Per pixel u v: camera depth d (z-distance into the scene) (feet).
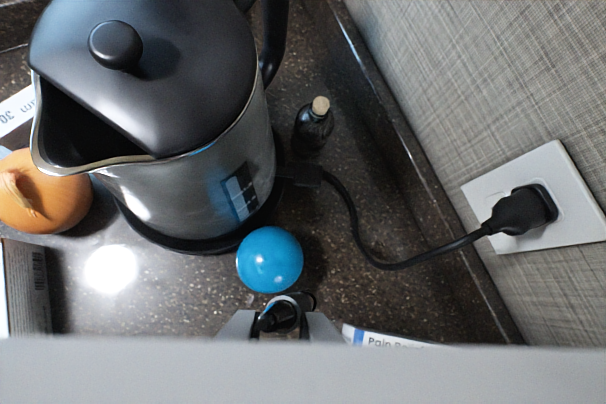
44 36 0.626
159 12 0.652
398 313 1.325
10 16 1.225
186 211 0.897
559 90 0.745
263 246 1.118
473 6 0.855
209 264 1.276
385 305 1.326
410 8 1.055
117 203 1.208
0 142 1.179
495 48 0.845
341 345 0.169
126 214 1.208
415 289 1.353
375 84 1.300
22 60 1.345
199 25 0.659
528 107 0.828
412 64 1.149
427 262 1.381
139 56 0.582
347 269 1.336
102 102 0.615
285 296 0.461
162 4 0.657
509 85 0.851
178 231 1.068
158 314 1.220
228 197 0.911
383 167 1.442
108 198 1.280
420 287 1.357
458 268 1.254
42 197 1.023
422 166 1.254
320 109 1.095
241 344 0.164
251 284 1.129
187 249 1.210
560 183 0.795
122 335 1.193
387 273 1.352
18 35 1.302
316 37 1.529
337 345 0.169
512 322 1.178
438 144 1.190
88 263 1.226
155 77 0.624
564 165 0.769
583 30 0.660
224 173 0.790
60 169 0.608
